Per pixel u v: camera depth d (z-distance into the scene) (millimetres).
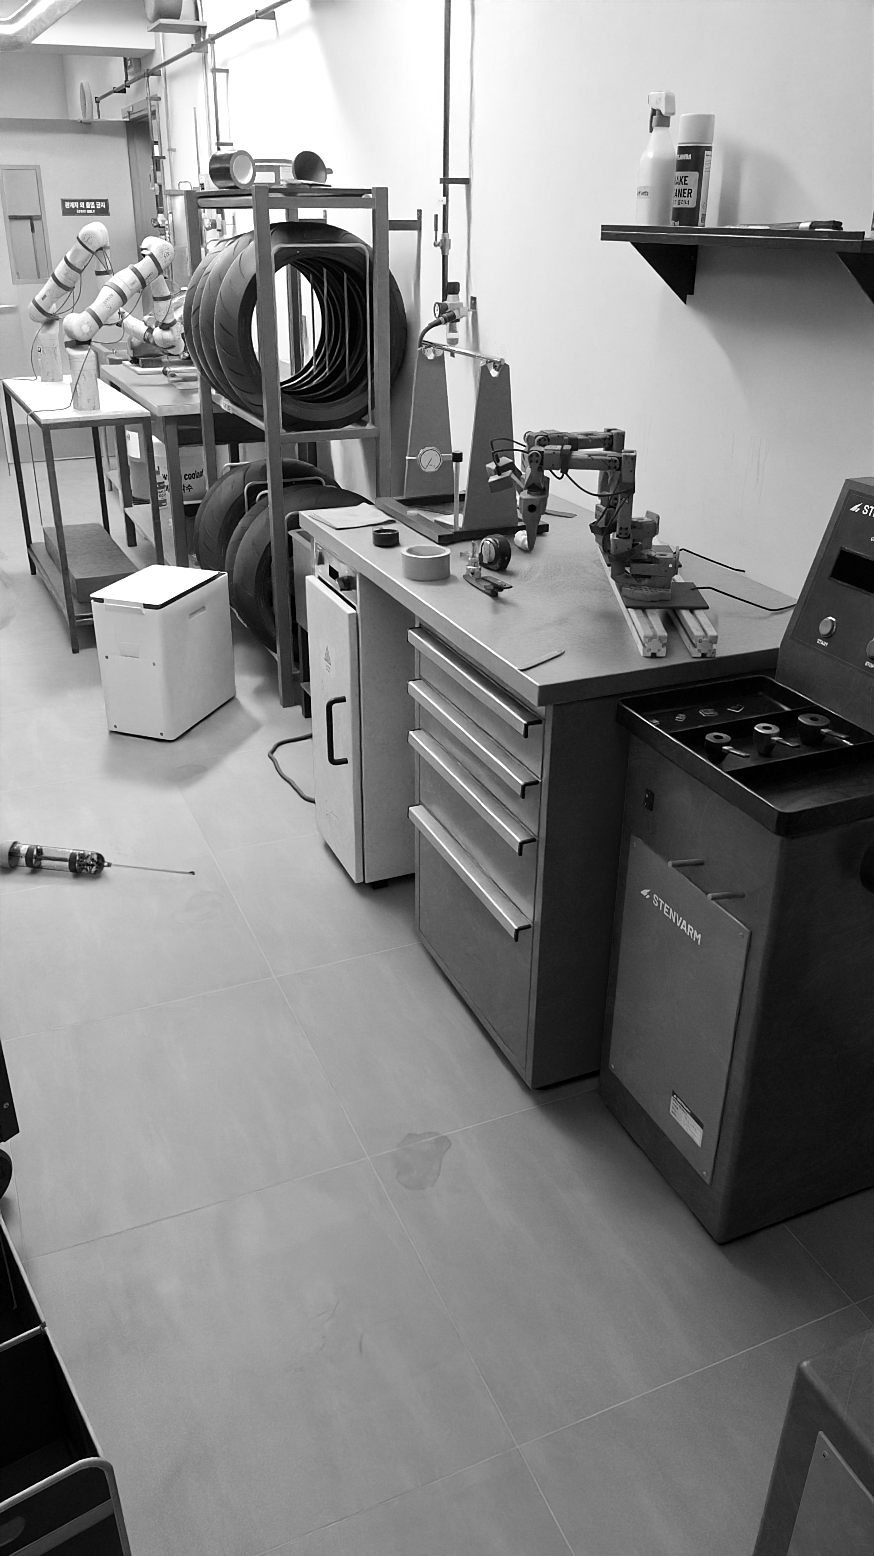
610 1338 1755
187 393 4671
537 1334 1761
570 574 2358
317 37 4017
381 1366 1710
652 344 2517
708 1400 1662
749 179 2145
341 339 4028
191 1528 1493
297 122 4352
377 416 3699
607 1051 2137
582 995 2146
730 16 2113
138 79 6411
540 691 1810
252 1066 2313
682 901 1803
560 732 1872
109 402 4406
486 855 2201
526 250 2946
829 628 1821
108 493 6982
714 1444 1602
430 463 2482
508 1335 1759
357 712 2678
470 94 3074
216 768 3546
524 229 2937
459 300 3238
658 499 2599
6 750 3655
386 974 2595
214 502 4210
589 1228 1947
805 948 1655
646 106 2390
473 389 3365
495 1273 1863
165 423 4437
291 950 2677
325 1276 1856
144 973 2592
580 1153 2104
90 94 8202
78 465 7749
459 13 3052
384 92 3579
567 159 2698
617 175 2527
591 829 1985
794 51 1984
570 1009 2148
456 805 2299
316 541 2779
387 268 3504
